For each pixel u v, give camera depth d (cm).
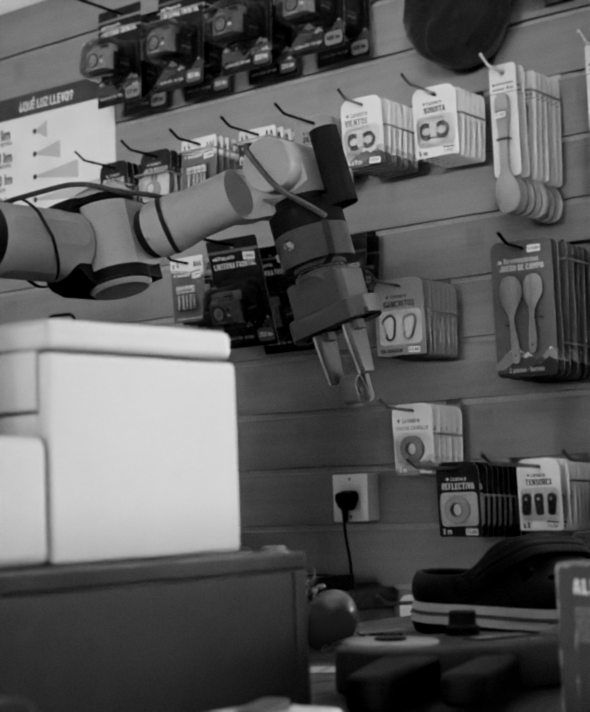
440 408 255.8
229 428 91.9
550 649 109.8
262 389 289.6
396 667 98.7
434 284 257.7
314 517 280.3
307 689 89.6
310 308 187.0
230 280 276.2
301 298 187.9
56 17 330.7
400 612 250.4
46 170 329.7
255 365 290.9
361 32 276.5
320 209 185.3
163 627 81.4
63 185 195.6
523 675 108.2
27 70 335.6
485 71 262.5
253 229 293.0
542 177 245.4
